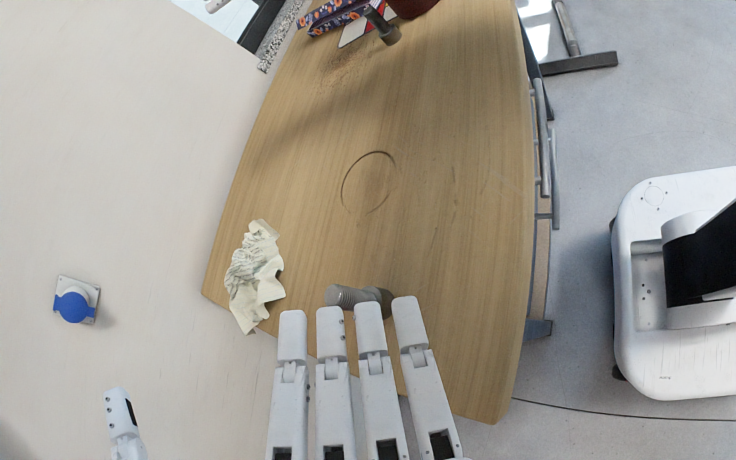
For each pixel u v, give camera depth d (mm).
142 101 470
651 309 513
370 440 92
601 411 628
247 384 630
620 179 818
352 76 436
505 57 258
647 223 475
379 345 130
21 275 293
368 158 343
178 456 467
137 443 83
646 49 797
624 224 513
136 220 472
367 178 333
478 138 253
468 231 233
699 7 587
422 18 372
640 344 415
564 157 987
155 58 479
